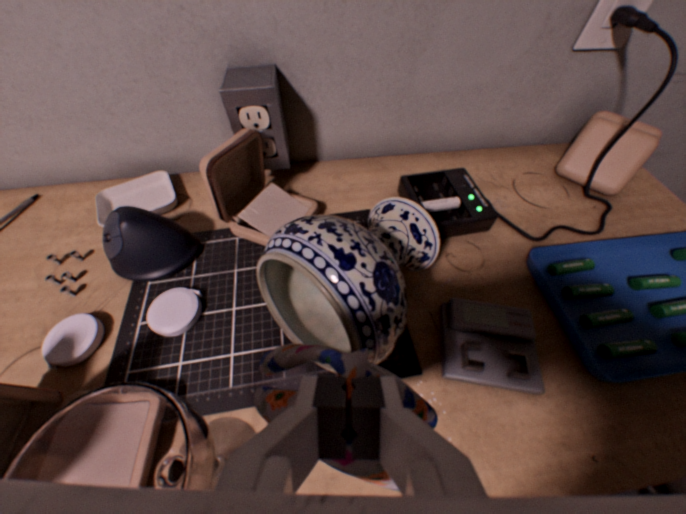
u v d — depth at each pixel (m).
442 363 0.262
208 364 0.266
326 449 0.079
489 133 0.444
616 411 0.242
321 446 0.079
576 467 0.220
